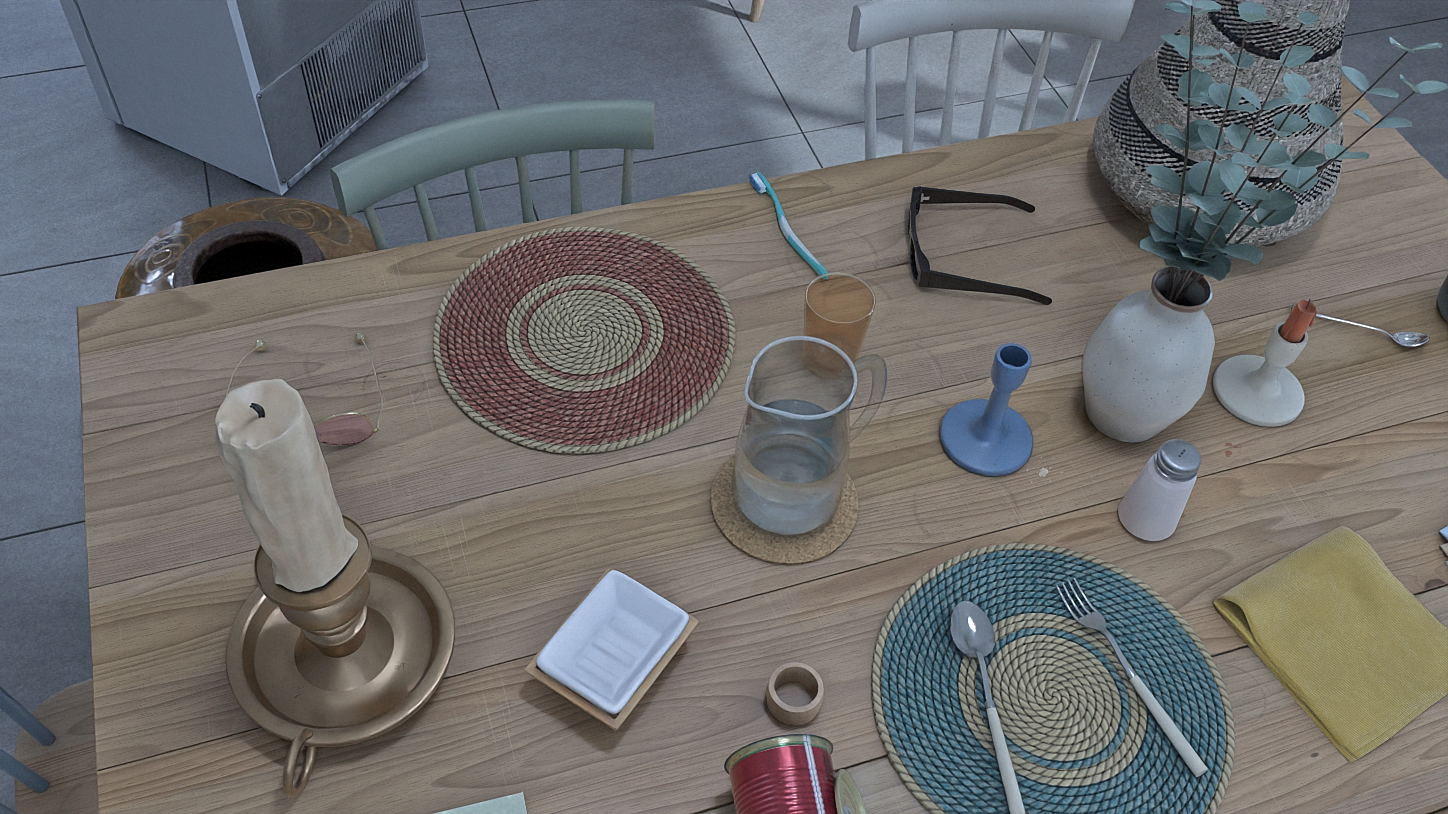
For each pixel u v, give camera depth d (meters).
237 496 1.250
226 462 0.900
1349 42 3.104
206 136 2.542
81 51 2.547
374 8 2.606
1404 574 1.267
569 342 1.387
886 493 1.293
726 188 1.557
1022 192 1.581
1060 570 1.241
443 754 1.101
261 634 1.139
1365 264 1.536
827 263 1.488
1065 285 1.487
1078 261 1.512
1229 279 1.507
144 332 1.370
